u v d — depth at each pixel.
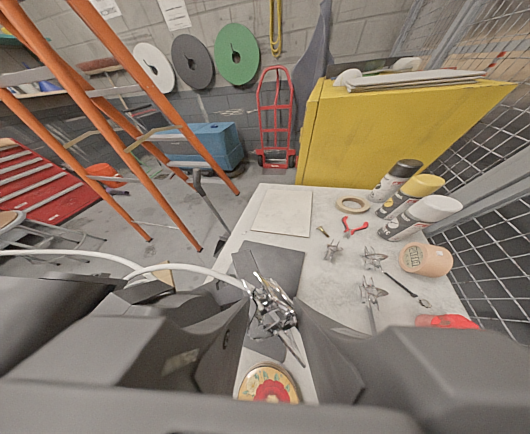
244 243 0.492
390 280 0.379
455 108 0.395
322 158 0.609
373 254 0.375
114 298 0.112
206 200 0.672
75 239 1.530
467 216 0.430
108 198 1.003
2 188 1.315
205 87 1.620
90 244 1.460
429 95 0.385
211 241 1.348
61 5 1.353
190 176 2.281
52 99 1.723
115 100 2.041
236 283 0.136
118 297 0.112
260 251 0.465
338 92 0.485
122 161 2.500
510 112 2.956
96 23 0.520
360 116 0.457
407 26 1.031
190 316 0.115
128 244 1.415
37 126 0.673
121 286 0.143
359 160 0.581
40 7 1.396
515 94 3.838
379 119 0.453
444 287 0.357
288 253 0.451
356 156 0.570
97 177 0.849
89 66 1.679
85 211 1.873
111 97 2.016
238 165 2.149
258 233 0.527
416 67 0.592
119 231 1.554
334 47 1.215
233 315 0.079
